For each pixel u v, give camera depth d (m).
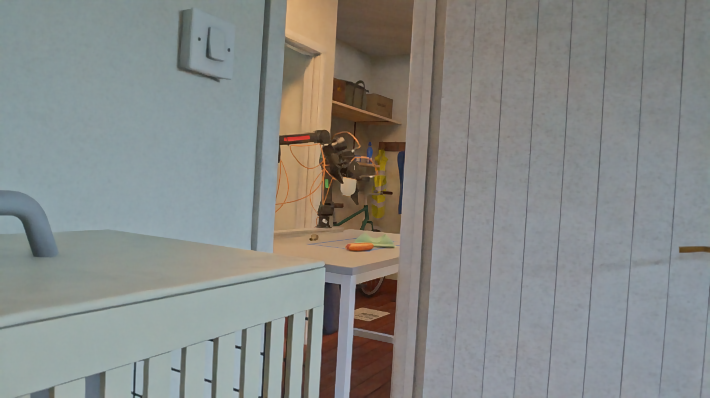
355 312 4.588
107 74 0.639
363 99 4.897
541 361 1.474
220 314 0.346
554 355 1.458
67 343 0.253
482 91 1.561
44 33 0.568
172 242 0.516
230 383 0.358
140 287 0.302
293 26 3.276
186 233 0.766
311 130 3.579
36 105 0.566
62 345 0.251
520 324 1.502
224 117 0.820
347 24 4.607
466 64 1.585
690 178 1.311
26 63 0.553
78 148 0.612
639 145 1.366
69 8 0.591
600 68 1.412
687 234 1.313
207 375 0.819
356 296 5.277
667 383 1.328
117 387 0.279
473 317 1.566
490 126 1.549
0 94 0.533
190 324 0.323
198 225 0.786
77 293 0.277
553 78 1.468
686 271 1.312
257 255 0.462
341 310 1.788
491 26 1.551
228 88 0.823
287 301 0.410
